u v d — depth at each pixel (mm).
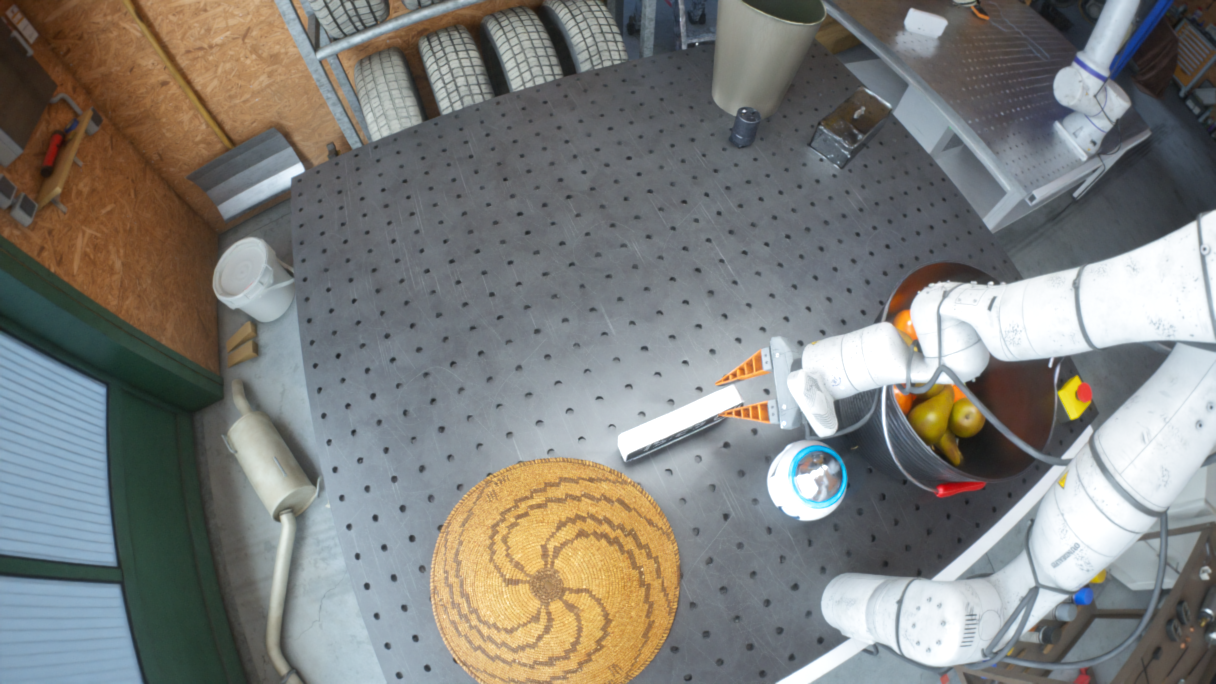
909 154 1010
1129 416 222
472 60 1492
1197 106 3076
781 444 732
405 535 671
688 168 968
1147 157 2520
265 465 1400
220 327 1817
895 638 415
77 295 945
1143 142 2614
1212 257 137
